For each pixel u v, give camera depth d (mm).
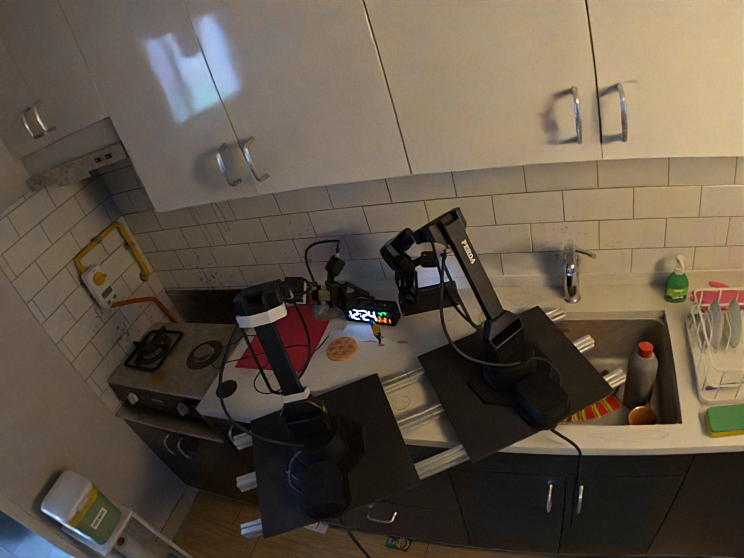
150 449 1950
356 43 834
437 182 1334
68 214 1601
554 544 1385
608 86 739
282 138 1019
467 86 828
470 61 795
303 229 1598
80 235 1657
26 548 2058
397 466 1039
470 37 766
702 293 1074
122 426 1818
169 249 1888
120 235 1847
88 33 964
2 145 1323
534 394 1026
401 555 1706
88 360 1676
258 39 880
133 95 1053
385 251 1344
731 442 832
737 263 1158
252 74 936
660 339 1237
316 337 1544
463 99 847
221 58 929
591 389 1048
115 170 1692
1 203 1335
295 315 1674
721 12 586
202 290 1984
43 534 1373
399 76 854
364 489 1011
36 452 1413
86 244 1685
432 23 770
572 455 1030
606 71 724
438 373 1234
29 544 2077
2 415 1306
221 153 1094
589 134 808
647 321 1250
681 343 1098
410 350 1385
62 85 1092
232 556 1858
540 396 1017
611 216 1223
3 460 1287
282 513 1007
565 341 1192
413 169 975
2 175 1332
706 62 643
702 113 700
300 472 1081
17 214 1390
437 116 885
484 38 760
